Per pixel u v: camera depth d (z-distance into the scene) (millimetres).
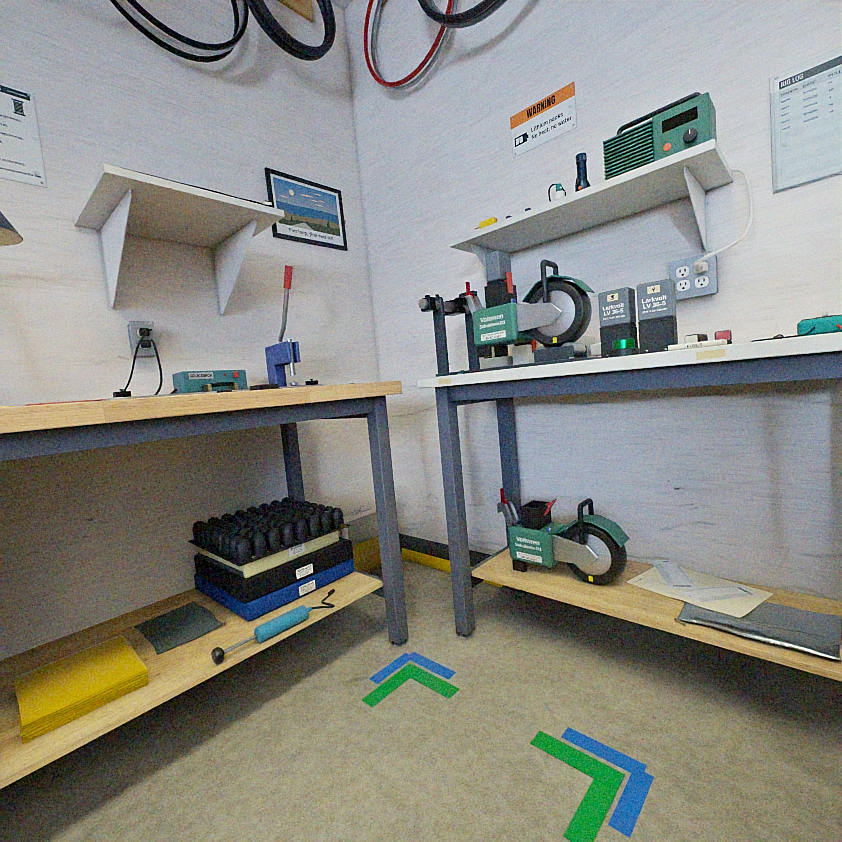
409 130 1972
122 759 1099
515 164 1643
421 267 2017
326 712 1198
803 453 1175
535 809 877
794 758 936
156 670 1080
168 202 1273
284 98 1919
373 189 2172
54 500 1327
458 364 1935
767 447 1226
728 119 1202
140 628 1290
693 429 1345
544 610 1620
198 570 1517
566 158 1512
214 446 1676
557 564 1479
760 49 1141
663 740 1011
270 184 1849
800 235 1130
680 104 1109
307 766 1028
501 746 1035
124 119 1476
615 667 1274
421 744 1062
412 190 2001
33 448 801
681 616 1094
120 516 1450
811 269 1123
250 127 1803
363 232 2238
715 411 1300
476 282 1822
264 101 1850
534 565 1487
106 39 1443
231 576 1321
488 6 1454
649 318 1033
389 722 1141
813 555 1185
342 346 2129
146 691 1002
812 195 1106
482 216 1766
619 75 1372
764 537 1255
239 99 1770
